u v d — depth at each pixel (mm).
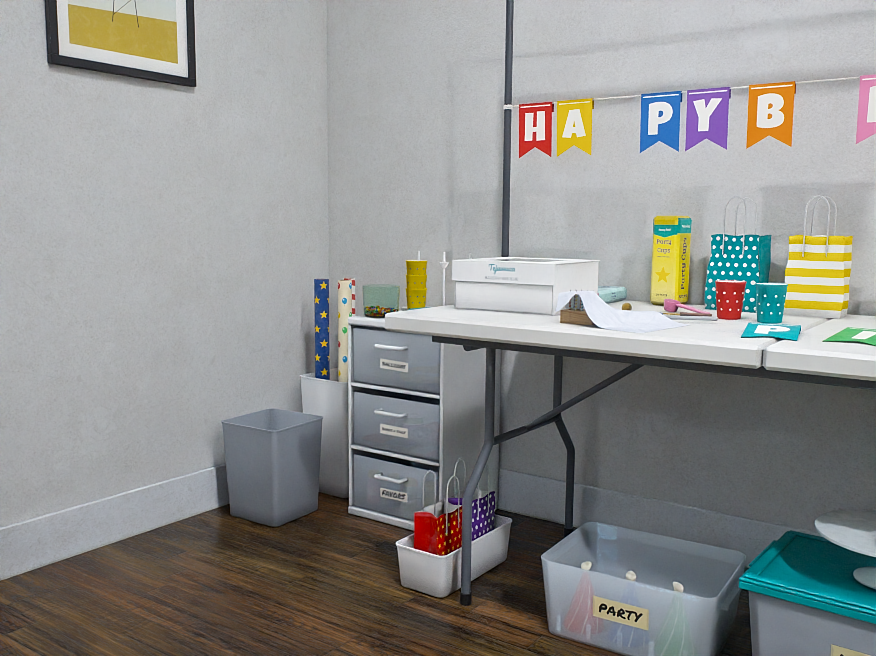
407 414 2641
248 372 2961
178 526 2693
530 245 2731
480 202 2824
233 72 2798
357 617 2084
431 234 2953
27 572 2331
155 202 2595
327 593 2217
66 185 2356
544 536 2636
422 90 2914
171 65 2588
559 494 2744
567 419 2717
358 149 3105
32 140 2267
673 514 2525
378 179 3065
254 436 2672
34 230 2292
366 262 3137
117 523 2561
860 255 2177
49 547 2387
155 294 2623
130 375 2574
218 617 2077
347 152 3136
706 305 2280
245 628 2022
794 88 1989
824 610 1626
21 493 2324
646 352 1722
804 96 2216
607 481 2658
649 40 2438
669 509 2531
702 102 2116
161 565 2387
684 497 2517
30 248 2287
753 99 2045
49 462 2383
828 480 2278
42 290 2325
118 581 2279
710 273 2265
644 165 2485
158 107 2576
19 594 2194
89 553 2468
